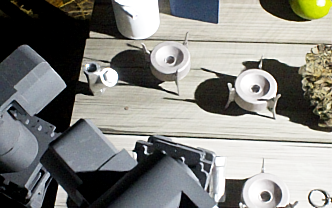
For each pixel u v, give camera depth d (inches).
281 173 32.61
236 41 38.05
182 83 36.31
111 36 38.81
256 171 32.78
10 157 24.60
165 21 39.11
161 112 35.27
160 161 15.29
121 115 35.34
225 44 37.74
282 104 35.03
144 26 37.23
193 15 38.56
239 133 34.15
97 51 38.10
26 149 25.24
